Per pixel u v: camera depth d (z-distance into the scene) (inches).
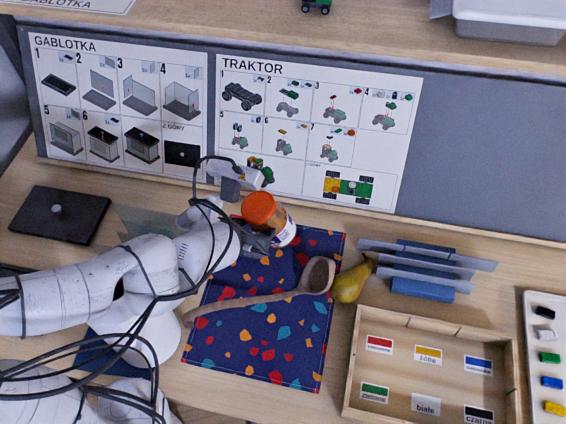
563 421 32.32
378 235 41.40
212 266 25.90
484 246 40.35
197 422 39.65
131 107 42.98
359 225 42.07
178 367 35.61
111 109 43.52
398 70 36.58
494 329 36.25
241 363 35.55
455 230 40.93
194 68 40.07
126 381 29.07
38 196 44.64
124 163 45.79
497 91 35.69
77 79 42.94
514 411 31.32
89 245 42.06
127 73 41.61
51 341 37.18
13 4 33.16
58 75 43.19
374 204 41.92
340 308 37.73
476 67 37.25
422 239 40.99
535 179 37.93
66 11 32.40
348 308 37.70
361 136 39.48
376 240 38.81
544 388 33.57
